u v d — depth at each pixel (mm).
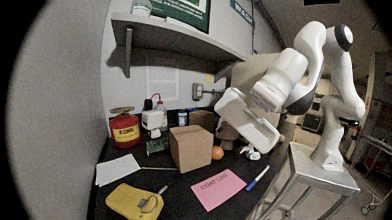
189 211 161
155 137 437
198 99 799
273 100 162
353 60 946
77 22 79
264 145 236
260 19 1064
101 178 177
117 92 427
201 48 495
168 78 592
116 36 258
